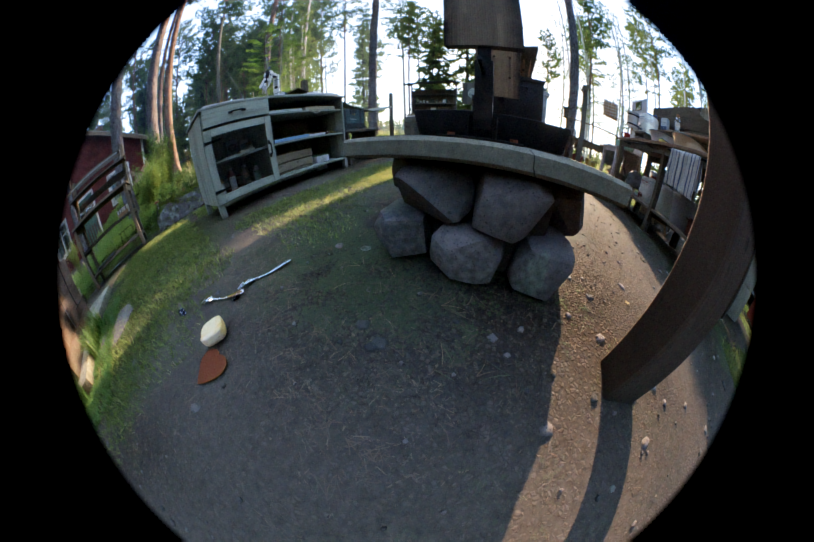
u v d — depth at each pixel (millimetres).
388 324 411
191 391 229
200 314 395
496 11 136
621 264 571
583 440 182
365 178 1430
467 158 305
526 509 121
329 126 1772
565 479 140
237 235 797
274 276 539
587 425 200
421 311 438
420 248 539
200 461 126
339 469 194
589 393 246
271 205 1119
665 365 125
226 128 779
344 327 405
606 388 233
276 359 333
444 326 405
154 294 432
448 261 449
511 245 479
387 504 156
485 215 358
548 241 397
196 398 222
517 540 79
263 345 355
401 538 110
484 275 440
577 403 239
